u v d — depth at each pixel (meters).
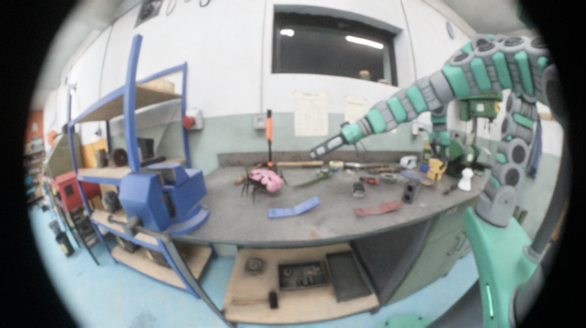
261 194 0.516
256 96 0.832
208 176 0.693
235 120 0.855
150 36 0.577
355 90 0.870
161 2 0.476
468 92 0.189
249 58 0.765
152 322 0.312
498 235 0.150
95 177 0.369
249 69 0.785
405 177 0.656
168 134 0.820
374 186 0.569
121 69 0.590
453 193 0.422
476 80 0.154
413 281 0.492
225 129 0.862
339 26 0.883
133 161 0.395
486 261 0.127
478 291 0.121
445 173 0.680
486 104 0.576
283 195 0.511
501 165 0.194
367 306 0.543
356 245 1.049
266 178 0.467
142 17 0.498
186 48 0.682
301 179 0.670
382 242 0.719
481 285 0.102
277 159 0.903
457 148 0.533
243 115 0.853
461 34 0.729
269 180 0.463
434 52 0.809
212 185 0.580
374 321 0.532
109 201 0.577
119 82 0.620
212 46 0.710
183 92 0.725
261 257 0.964
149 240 0.513
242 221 0.354
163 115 0.781
